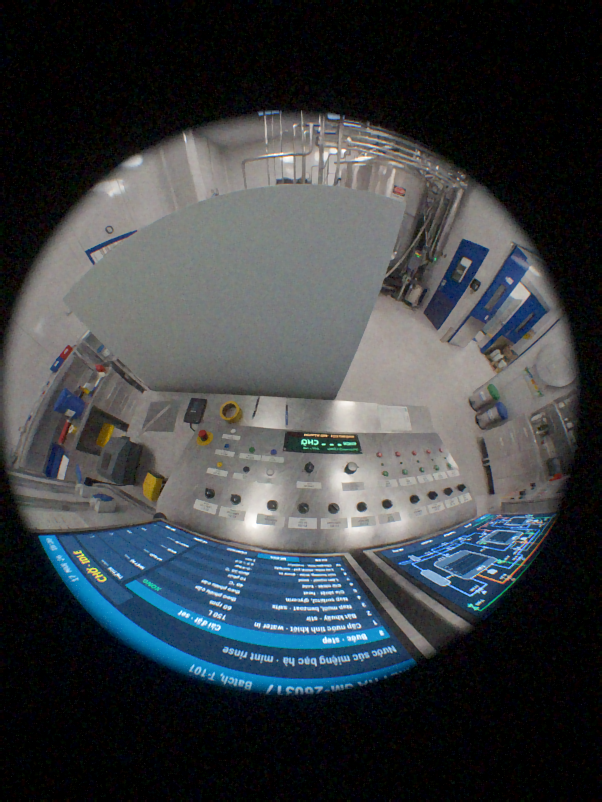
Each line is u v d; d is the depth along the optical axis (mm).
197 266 299
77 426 733
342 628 69
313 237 241
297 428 733
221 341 570
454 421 1587
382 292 3441
